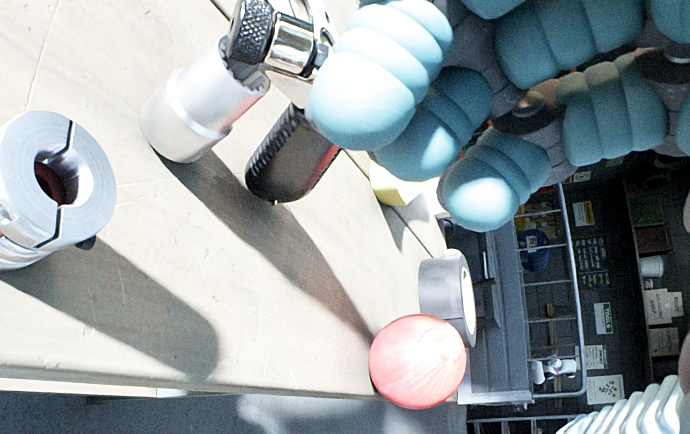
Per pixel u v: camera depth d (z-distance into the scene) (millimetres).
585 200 5264
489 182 58
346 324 307
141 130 146
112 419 988
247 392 238
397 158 54
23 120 75
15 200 75
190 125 138
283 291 234
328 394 284
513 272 2360
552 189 4049
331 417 2061
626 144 53
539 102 55
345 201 321
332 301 289
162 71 155
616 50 2936
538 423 5365
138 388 792
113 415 992
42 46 109
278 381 225
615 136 52
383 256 392
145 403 1087
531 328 5424
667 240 4611
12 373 115
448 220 1748
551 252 5426
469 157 61
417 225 523
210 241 182
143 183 148
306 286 258
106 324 132
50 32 111
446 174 65
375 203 385
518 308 2337
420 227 537
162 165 156
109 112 133
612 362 5026
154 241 153
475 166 59
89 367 126
